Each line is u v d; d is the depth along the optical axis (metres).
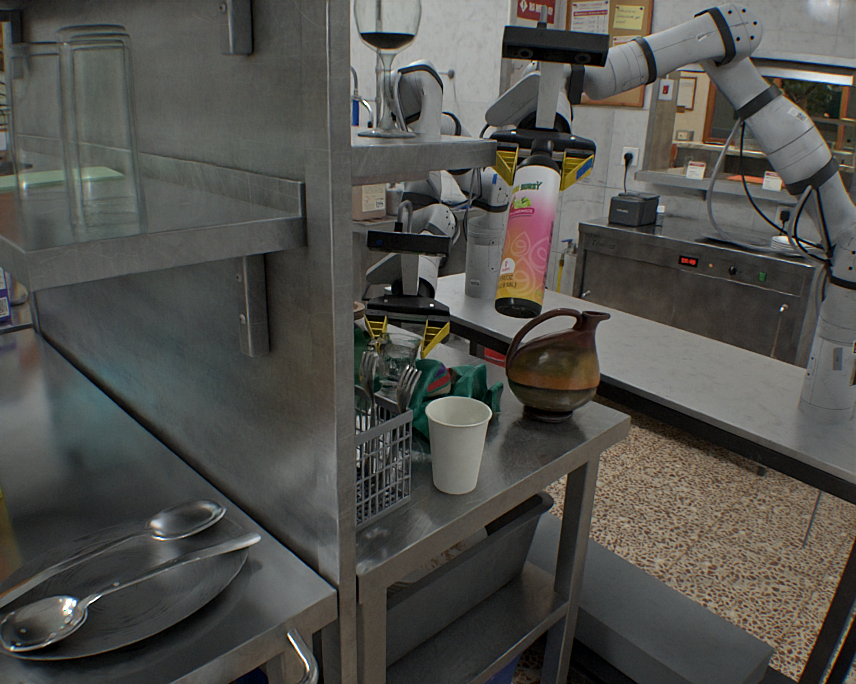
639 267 2.773
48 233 0.510
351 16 3.773
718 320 2.564
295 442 0.731
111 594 0.690
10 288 1.579
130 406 1.102
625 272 2.825
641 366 1.329
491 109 0.869
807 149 1.003
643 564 2.102
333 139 0.557
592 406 1.169
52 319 1.340
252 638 0.653
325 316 0.621
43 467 0.925
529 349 1.083
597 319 1.056
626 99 3.136
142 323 0.974
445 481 0.894
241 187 0.670
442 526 0.833
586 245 2.902
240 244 0.573
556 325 1.551
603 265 2.892
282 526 0.802
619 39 3.082
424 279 1.071
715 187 2.808
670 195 3.107
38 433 1.015
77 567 0.725
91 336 1.168
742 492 2.503
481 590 1.218
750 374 1.308
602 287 2.922
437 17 3.333
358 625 0.830
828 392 1.098
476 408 0.919
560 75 0.802
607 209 3.357
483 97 3.250
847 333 1.056
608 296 2.911
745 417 1.128
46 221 0.556
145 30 0.763
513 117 0.871
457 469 0.880
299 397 0.702
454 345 3.808
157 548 0.766
